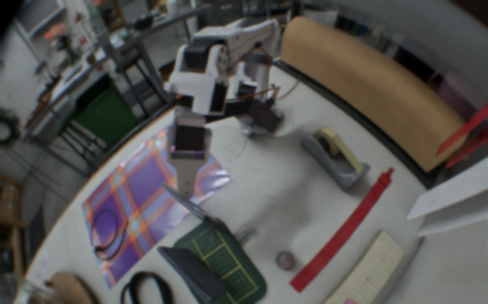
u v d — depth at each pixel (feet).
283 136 1.316
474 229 0.662
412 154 1.221
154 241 0.937
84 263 0.765
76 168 2.846
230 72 5.917
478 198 0.297
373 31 9.271
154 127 1.275
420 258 0.969
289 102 1.469
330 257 1.007
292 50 1.403
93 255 0.810
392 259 0.976
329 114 1.454
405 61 1.353
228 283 0.896
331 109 1.482
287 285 0.933
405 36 11.454
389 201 1.187
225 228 0.949
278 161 1.230
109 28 4.947
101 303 0.688
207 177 1.137
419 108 0.976
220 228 0.893
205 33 0.421
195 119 0.463
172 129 0.444
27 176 3.181
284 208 1.107
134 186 1.057
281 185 1.164
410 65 1.338
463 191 0.291
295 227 1.068
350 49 1.091
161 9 2.618
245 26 0.625
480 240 0.571
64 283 0.581
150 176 1.100
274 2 5.563
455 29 0.453
